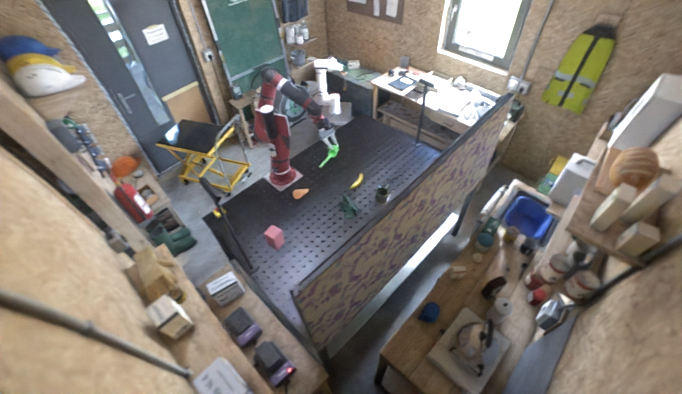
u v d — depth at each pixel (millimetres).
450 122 2972
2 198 653
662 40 2023
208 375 822
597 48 2225
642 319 702
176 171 3640
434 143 3456
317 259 1881
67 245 775
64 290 602
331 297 1203
